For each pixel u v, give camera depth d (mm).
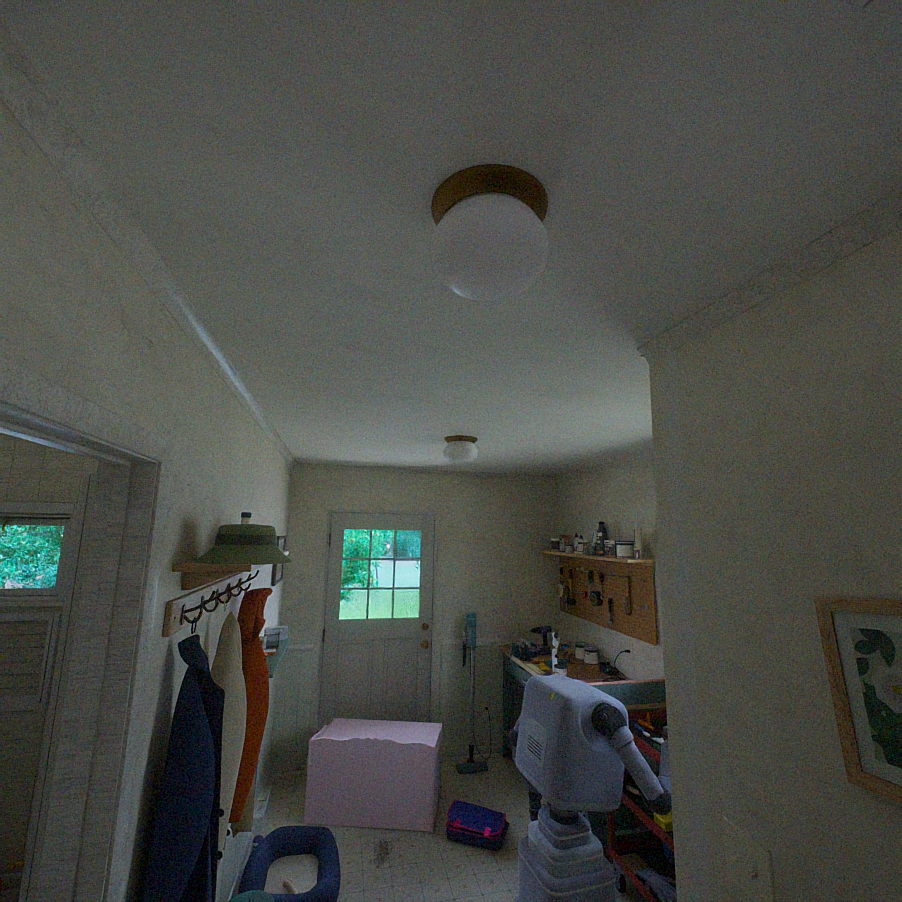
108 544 1069
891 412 783
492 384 1785
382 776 3055
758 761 989
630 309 1174
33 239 658
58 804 988
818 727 872
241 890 2307
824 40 537
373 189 780
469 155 706
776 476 983
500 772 3746
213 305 1197
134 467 1114
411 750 3067
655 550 3086
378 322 1274
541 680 2290
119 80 601
